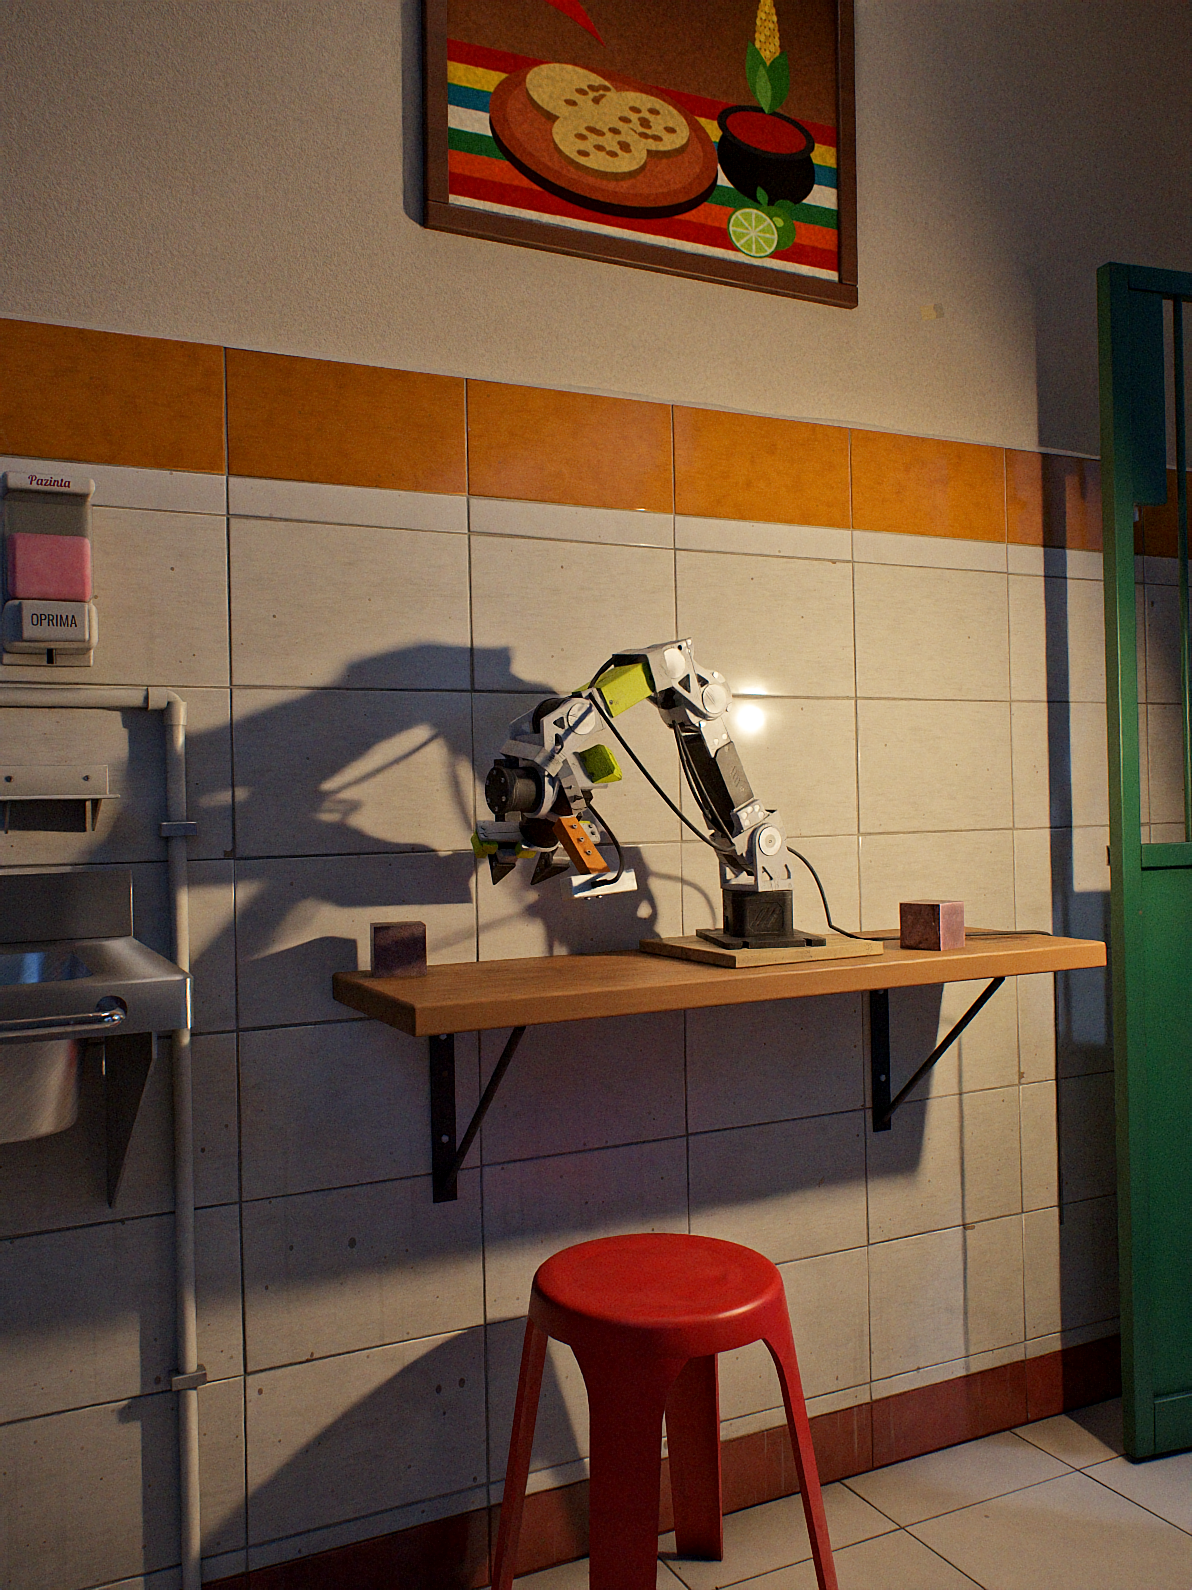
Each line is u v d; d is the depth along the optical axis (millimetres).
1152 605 2262
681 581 1853
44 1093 1136
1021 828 2127
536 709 1575
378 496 1661
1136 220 2269
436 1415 1678
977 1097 2077
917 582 2038
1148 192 2283
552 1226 1753
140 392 1537
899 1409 2001
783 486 1931
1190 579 2304
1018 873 2121
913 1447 2011
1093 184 2225
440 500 1697
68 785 1491
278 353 1608
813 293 1944
